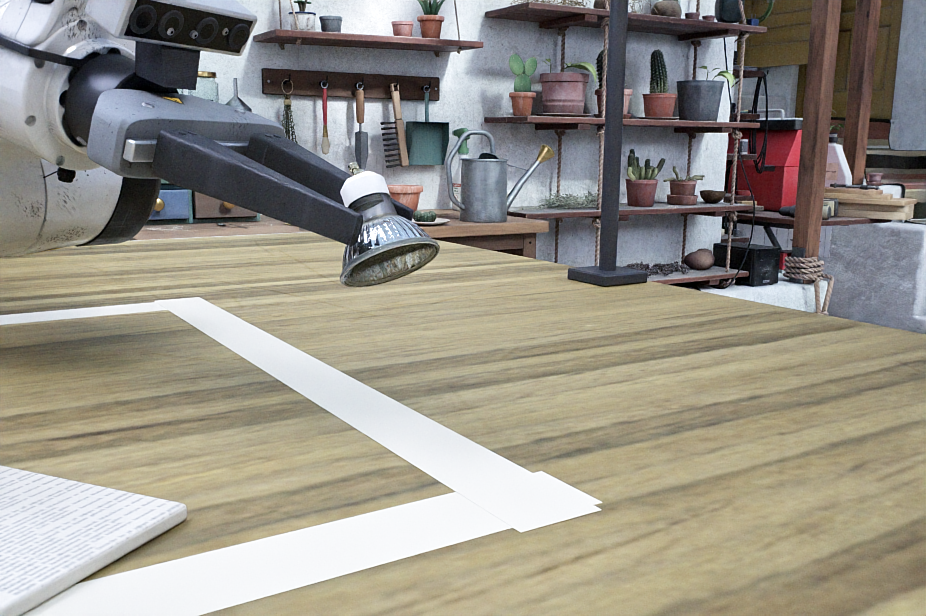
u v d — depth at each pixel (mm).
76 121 464
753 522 340
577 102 2769
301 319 708
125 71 459
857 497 365
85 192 577
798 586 291
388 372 551
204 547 313
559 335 662
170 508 328
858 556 313
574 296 830
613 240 908
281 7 2447
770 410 483
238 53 491
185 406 476
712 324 710
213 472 383
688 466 398
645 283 912
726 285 3192
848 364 586
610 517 343
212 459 399
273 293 825
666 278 3033
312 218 401
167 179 417
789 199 3912
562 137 3006
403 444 421
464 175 2360
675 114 3247
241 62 2417
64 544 298
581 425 453
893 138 5596
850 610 277
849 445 428
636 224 3241
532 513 345
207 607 273
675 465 399
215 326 676
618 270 918
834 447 425
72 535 305
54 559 288
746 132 4100
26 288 834
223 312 731
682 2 3175
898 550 318
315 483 373
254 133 472
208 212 2221
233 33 475
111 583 287
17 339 627
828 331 689
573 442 428
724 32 2990
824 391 522
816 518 344
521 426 450
